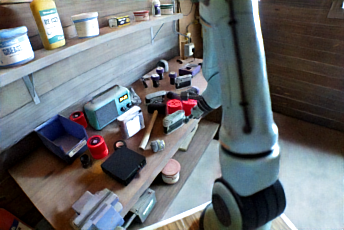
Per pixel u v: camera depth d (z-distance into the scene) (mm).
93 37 790
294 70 2023
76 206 538
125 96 1002
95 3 911
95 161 788
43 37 650
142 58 1425
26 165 765
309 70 1920
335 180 1508
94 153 773
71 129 890
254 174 256
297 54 1908
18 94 718
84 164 743
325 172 1593
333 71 1774
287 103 2293
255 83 244
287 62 2022
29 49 587
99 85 1138
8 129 714
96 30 810
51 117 904
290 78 2104
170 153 837
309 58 1854
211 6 252
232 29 231
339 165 1640
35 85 778
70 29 844
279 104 2367
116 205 603
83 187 678
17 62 553
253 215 269
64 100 946
